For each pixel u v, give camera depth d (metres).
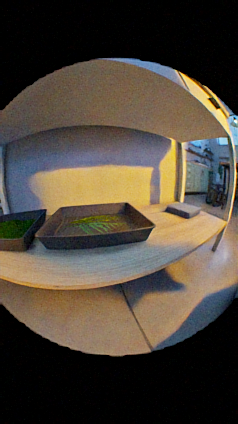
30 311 0.133
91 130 0.482
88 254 0.252
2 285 0.159
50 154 0.460
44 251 0.239
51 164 0.480
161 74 0.072
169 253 0.240
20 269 0.149
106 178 0.594
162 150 0.635
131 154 0.590
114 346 0.085
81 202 0.593
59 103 0.186
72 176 0.537
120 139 0.544
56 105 0.191
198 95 0.106
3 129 0.148
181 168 0.668
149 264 0.213
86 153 0.520
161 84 0.112
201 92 0.101
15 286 0.206
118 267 0.211
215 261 0.345
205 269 0.327
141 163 0.623
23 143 0.371
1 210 1.275
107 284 0.176
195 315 0.130
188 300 0.210
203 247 0.491
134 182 0.648
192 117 0.233
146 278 0.372
